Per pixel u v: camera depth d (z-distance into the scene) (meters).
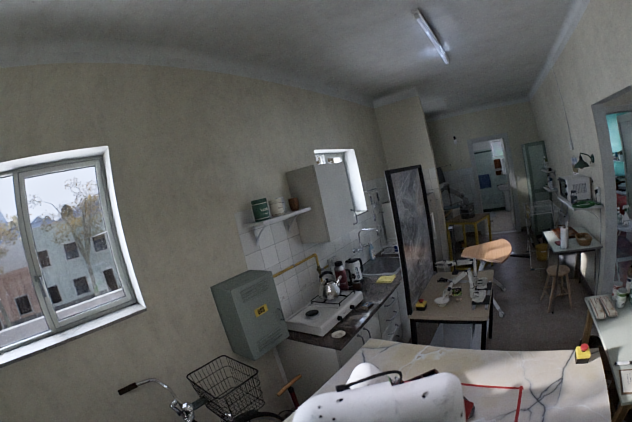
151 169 1.363
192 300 1.476
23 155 0.782
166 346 1.289
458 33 1.878
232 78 1.874
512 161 4.955
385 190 3.809
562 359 0.800
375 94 3.592
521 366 0.901
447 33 1.884
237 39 1.587
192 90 1.598
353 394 0.385
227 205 1.764
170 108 1.470
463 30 1.816
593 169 1.848
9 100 0.684
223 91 1.803
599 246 1.758
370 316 1.855
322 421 0.345
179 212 1.485
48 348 0.765
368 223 3.282
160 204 1.394
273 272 2.016
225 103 1.812
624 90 0.946
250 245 1.879
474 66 2.733
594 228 1.985
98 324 1.030
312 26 1.628
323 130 2.751
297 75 2.463
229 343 1.623
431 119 5.869
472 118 5.298
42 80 0.823
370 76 2.843
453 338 2.012
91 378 0.908
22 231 0.853
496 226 6.024
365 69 2.610
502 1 1.294
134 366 1.114
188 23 1.240
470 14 1.539
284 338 1.710
